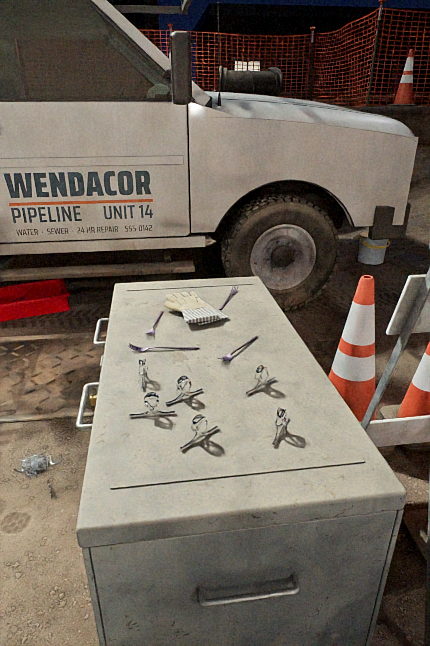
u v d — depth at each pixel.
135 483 0.863
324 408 1.082
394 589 1.370
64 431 2.048
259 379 1.163
